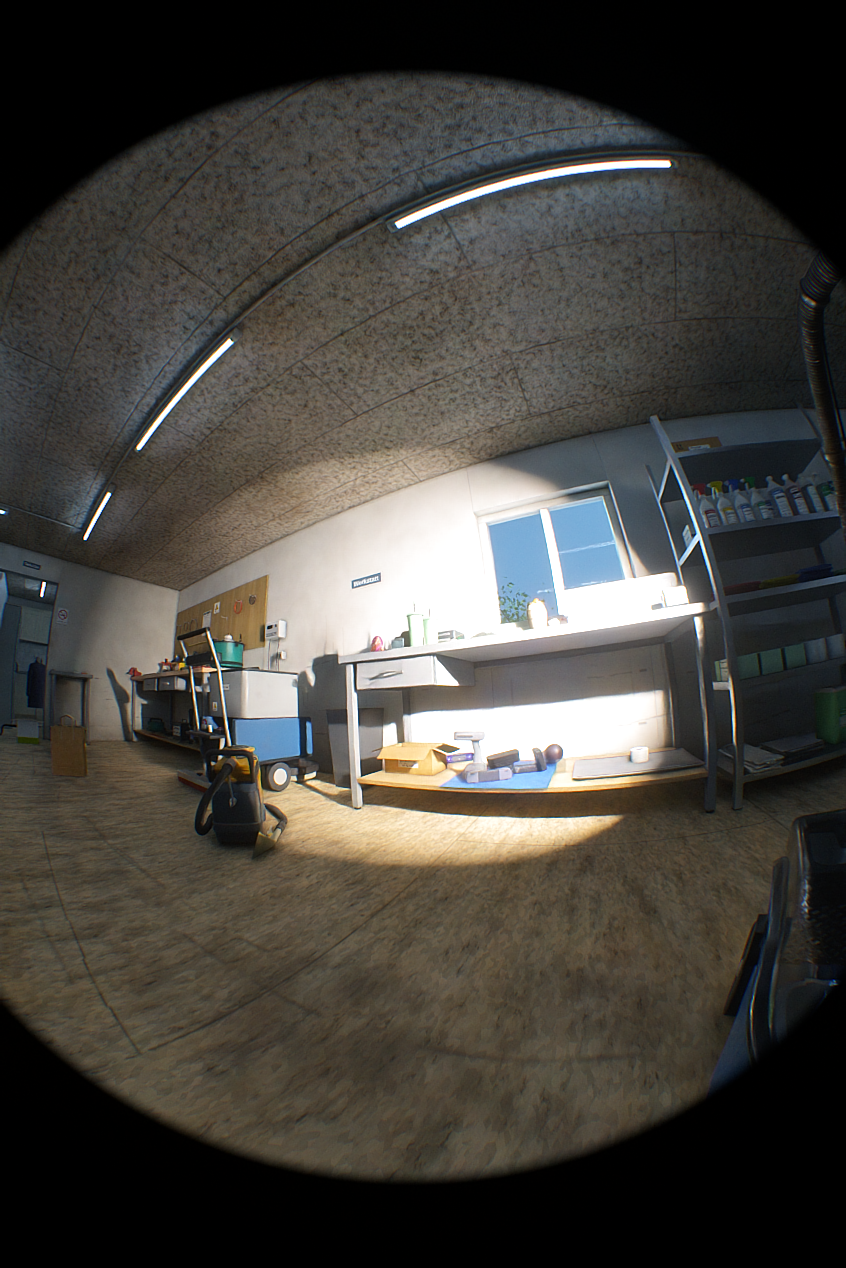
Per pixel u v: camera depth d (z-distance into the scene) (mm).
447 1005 366
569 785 1221
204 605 4052
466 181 534
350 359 1467
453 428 2059
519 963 461
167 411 1460
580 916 579
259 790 1285
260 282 926
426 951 539
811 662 784
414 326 1287
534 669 2006
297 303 1082
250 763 1133
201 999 303
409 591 2535
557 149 325
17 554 2337
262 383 1530
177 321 985
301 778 2264
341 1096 160
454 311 1198
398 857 1069
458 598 2334
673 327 1033
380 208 666
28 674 3220
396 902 762
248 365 1385
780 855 447
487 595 2326
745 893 399
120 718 3475
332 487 2654
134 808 1256
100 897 496
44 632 4022
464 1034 290
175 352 1157
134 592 3922
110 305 728
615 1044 192
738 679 922
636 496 1826
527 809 1469
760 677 874
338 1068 215
